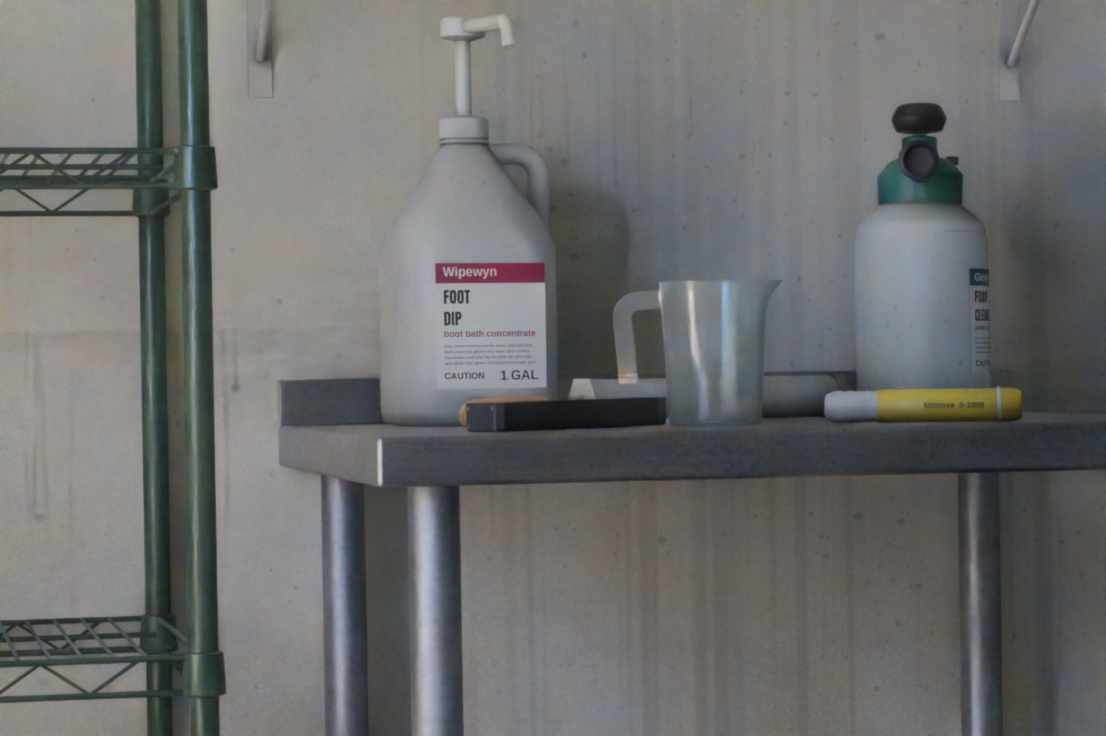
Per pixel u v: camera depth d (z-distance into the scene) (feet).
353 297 9.765
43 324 9.543
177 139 9.636
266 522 9.704
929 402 8.524
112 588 9.595
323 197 9.742
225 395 9.673
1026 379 10.286
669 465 7.935
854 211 10.146
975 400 8.508
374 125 9.778
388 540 9.794
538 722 9.908
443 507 7.916
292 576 9.724
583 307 9.937
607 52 9.952
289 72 9.715
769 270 10.080
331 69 9.746
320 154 9.739
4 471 9.518
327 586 9.495
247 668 9.692
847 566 10.145
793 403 9.399
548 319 9.132
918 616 10.202
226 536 9.676
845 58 10.136
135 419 9.609
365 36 9.770
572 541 9.931
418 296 9.017
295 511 9.725
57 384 9.554
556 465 7.866
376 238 9.781
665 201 9.998
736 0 10.050
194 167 8.145
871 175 10.159
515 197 9.164
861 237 9.442
